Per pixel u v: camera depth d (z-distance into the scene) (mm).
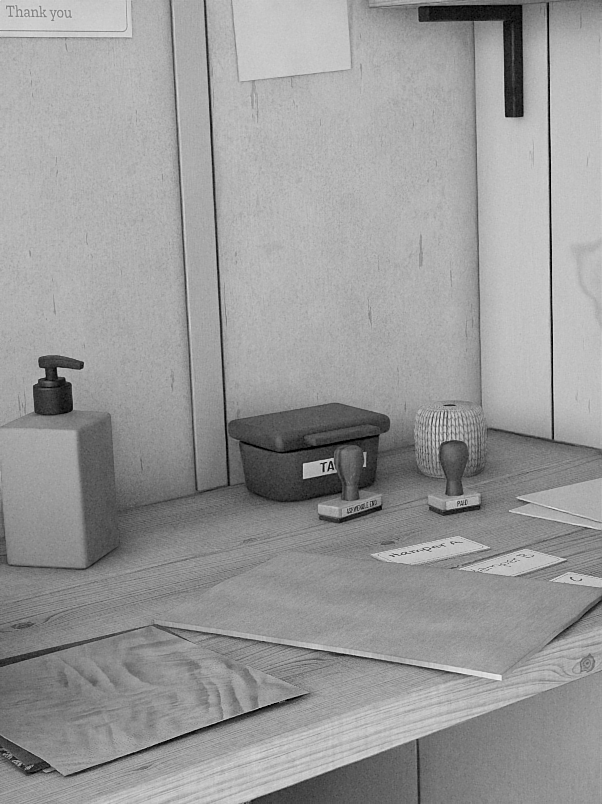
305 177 1766
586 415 1841
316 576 1409
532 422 1907
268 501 1680
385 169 1833
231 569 1456
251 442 1679
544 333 1871
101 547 1499
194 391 1702
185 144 1657
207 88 1665
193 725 1099
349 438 1658
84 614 1350
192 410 1707
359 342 1842
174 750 1072
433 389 1920
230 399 1742
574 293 1828
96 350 1633
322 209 1786
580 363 1837
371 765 1644
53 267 1592
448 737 1547
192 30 1645
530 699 1453
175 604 1366
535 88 1826
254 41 1700
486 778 1514
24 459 1465
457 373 1941
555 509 1597
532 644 1225
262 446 1665
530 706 1454
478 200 1920
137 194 1639
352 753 1129
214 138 1687
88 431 1467
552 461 1798
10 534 1484
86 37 1582
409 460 1829
